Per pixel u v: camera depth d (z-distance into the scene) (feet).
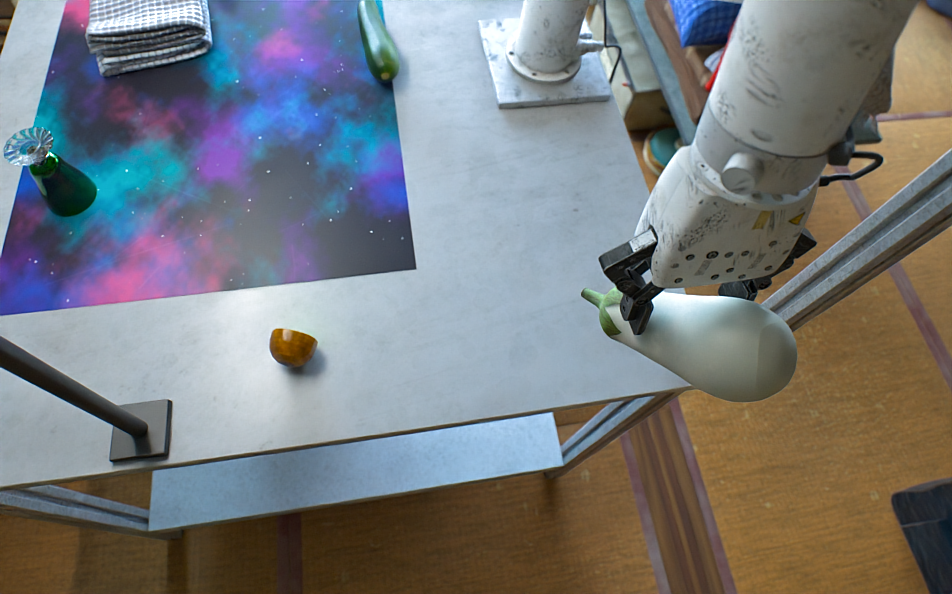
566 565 4.736
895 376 5.710
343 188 2.869
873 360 5.780
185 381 2.368
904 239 1.419
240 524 4.732
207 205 2.774
